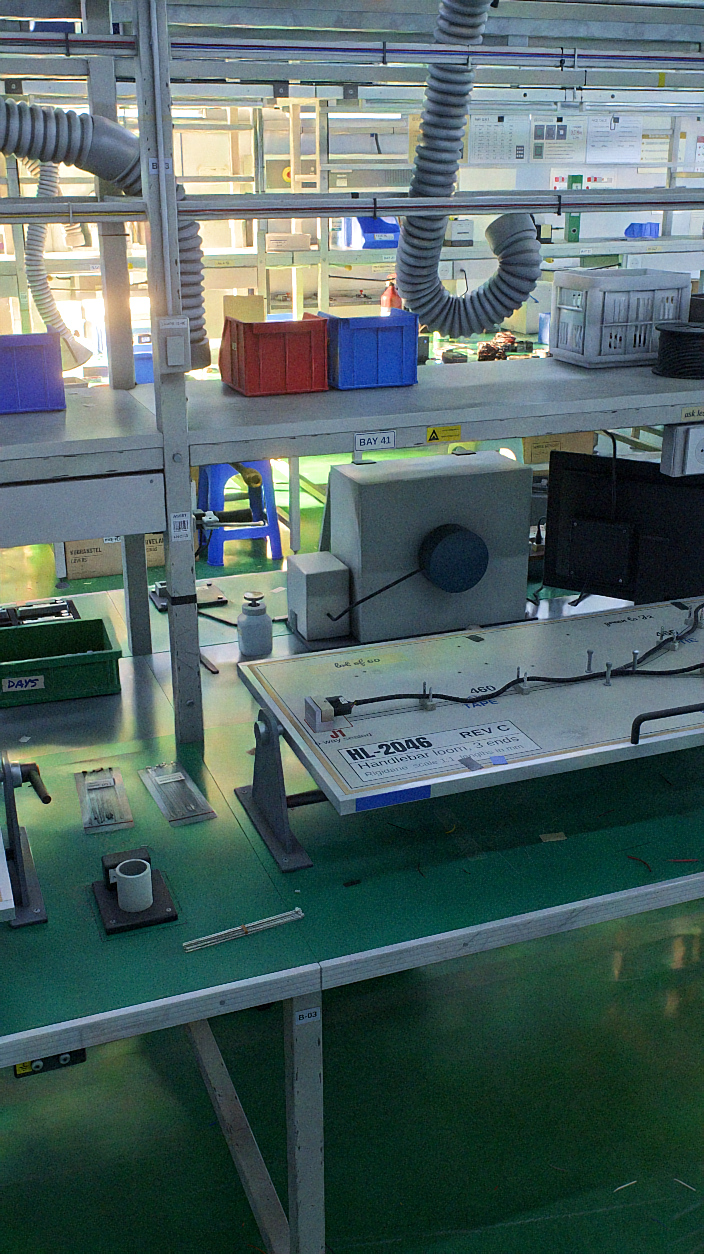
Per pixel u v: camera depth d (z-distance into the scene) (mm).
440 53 1739
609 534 2325
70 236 5277
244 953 1434
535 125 5600
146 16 1580
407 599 2338
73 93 4573
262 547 5631
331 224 5539
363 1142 2205
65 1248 1993
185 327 1707
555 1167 2145
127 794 1797
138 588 2263
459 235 5671
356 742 1602
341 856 1634
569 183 5990
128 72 1972
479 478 2305
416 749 1582
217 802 1773
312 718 1635
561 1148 2189
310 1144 1570
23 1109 2286
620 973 2661
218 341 6390
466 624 2405
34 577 5237
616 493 2325
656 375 2235
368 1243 1999
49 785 1825
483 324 2303
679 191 2398
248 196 2105
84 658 2093
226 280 5347
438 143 2078
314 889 1560
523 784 1820
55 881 1580
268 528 5405
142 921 1478
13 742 1963
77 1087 2340
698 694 1741
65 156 1863
